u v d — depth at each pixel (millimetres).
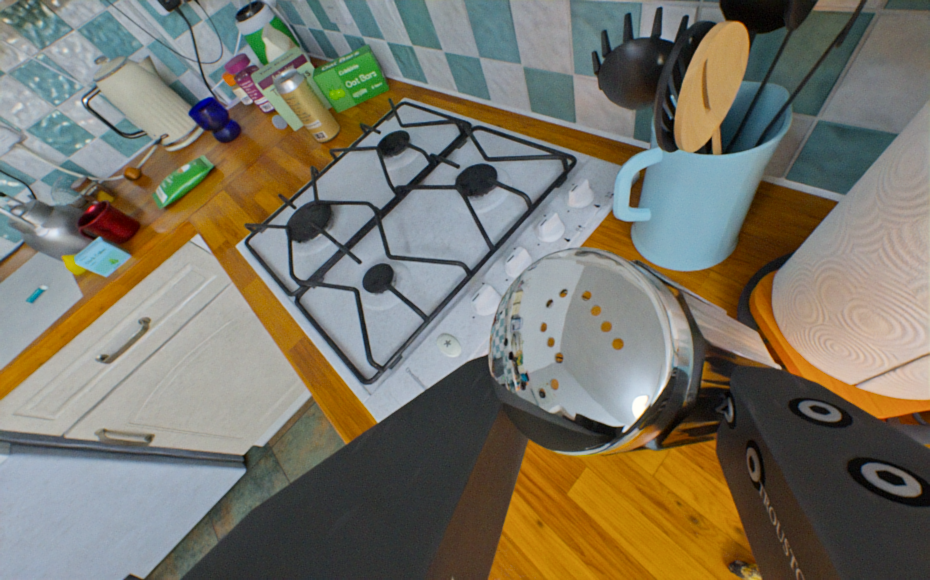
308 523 55
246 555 51
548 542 339
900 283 216
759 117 336
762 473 59
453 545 53
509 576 334
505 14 540
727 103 258
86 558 1141
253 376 1241
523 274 82
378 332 511
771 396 69
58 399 876
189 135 1076
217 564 51
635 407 57
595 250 70
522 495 364
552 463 371
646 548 316
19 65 949
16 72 950
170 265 903
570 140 605
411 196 642
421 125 681
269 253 682
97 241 810
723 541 303
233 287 1041
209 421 1206
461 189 551
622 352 60
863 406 294
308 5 934
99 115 974
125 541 1211
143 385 1000
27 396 831
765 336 371
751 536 65
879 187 218
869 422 60
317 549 51
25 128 1006
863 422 60
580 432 62
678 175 329
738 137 339
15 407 826
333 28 935
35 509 965
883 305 232
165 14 951
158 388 1036
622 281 63
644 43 225
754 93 327
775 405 66
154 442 1105
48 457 931
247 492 1442
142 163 1128
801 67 353
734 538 302
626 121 541
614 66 241
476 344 445
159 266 888
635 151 550
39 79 981
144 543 1269
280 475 1436
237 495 1448
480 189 560
